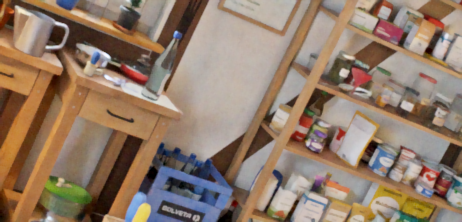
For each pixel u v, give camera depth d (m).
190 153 5.161
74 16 4.635
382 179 5.216
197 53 4.988
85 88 4.417
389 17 5.258
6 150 4.518
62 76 4.624
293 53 5.100
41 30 4.369
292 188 5.247
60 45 4.475
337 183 5.448
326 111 5.330
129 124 4.540
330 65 5.244
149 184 4.833
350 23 4.874
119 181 5.087
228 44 5.024
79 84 4.376
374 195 5.499
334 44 4.817
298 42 5.088
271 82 5.157
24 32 4.375
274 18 5.045
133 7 4.786
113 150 4.955
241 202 5.102
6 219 4.662
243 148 5.193
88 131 4.946
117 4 4.837
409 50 5.027
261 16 5.020
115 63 4.717
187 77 5.014
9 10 4.579
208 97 5.087
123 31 4.747
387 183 5.187
